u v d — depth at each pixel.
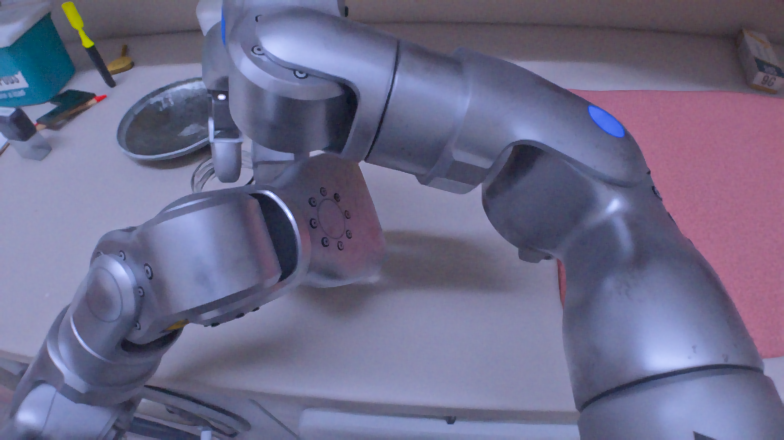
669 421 0.107
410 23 0.706
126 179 0.491
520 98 0.170
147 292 0.173
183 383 0.335
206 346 0.349
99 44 0.749
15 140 0.501
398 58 0.165
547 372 0.322
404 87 0.162
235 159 0.326
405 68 0.163
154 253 0.158
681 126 0.499
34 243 0.432
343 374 0.330
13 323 0.367
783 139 0.478
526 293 0.368
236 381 0.329
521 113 0.168
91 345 0.189
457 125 0.166
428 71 0.166
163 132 0.542
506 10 0.674
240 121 0.176
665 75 0.580
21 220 0.457
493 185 0.208
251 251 0.170
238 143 0.327
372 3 0.685
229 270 0.162
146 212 0.454
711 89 0.556
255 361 0.339
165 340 0.224
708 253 0.378
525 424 0.504
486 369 0.327
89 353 0.193
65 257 0.418
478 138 0.167
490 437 0.499
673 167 0.454
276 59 0.152
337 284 0.244
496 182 0.206
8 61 0.552
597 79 0.577
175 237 0.156
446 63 0.172
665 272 0.134
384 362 0.335
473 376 0.324
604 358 0.131
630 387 0.121
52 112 0.571
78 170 0.509
